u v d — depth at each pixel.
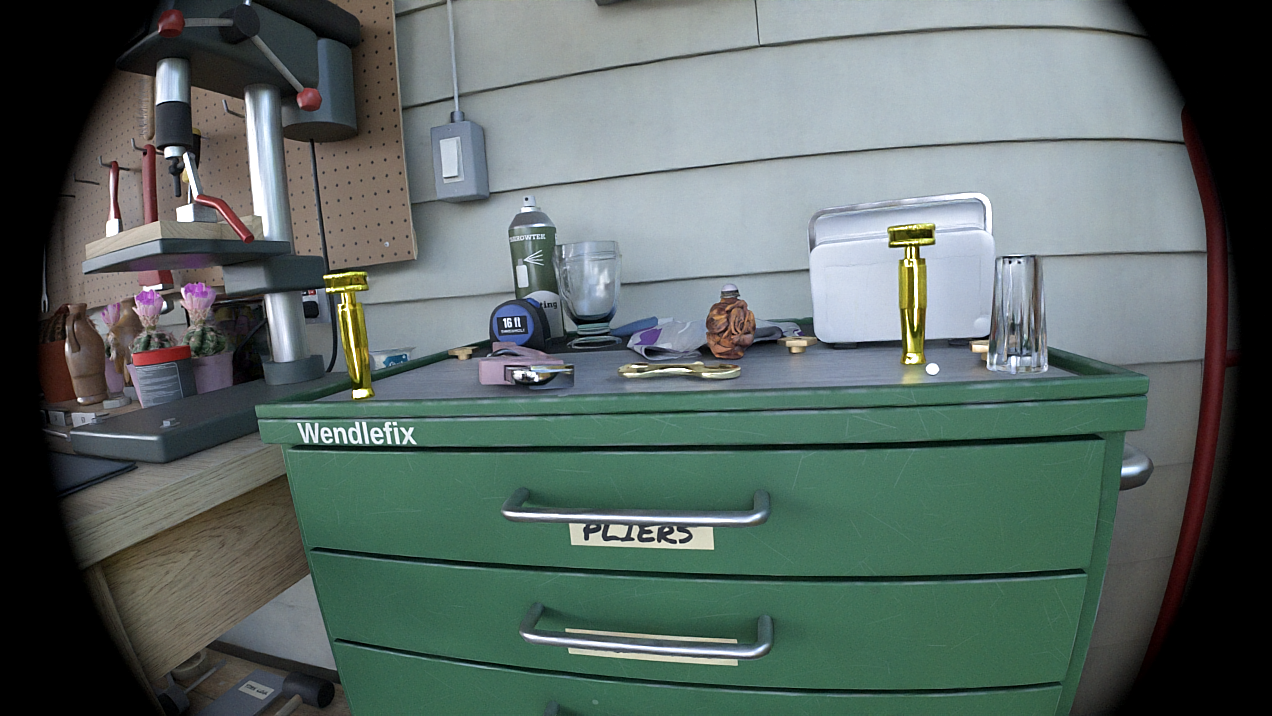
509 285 0.853
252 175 0.644
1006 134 0.669
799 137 0.729
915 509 0.304
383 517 0.385
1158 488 0.700
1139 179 0.642
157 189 0.919
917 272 0.372
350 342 0.410
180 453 0.447
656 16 0.742
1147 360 0.672
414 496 0.375
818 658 0.332
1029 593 0.297
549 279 0.710
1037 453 0.284
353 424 0.374
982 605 0.304
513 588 0.371
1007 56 0.657
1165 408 0.680
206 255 0.512
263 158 0.641
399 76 0.837
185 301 0.705
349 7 0.775
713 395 0.316
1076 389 0.272
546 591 0.365
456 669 0.396
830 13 0.692
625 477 0.338
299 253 0.865
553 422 0.340
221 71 0.568
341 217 0.837
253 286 0.626
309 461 0.391
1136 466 0.325
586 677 0.373
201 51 0.506
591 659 0.367
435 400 0.359
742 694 0.348
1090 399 0.272
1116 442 0.287
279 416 0.389
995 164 0.686
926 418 0.292
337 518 0.395
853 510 0.312
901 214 0.464
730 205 0.769
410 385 0.470
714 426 0.319
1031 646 0.301
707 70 0.746
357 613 0.408
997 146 0.683
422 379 0.498
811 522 0.318
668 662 0.355
